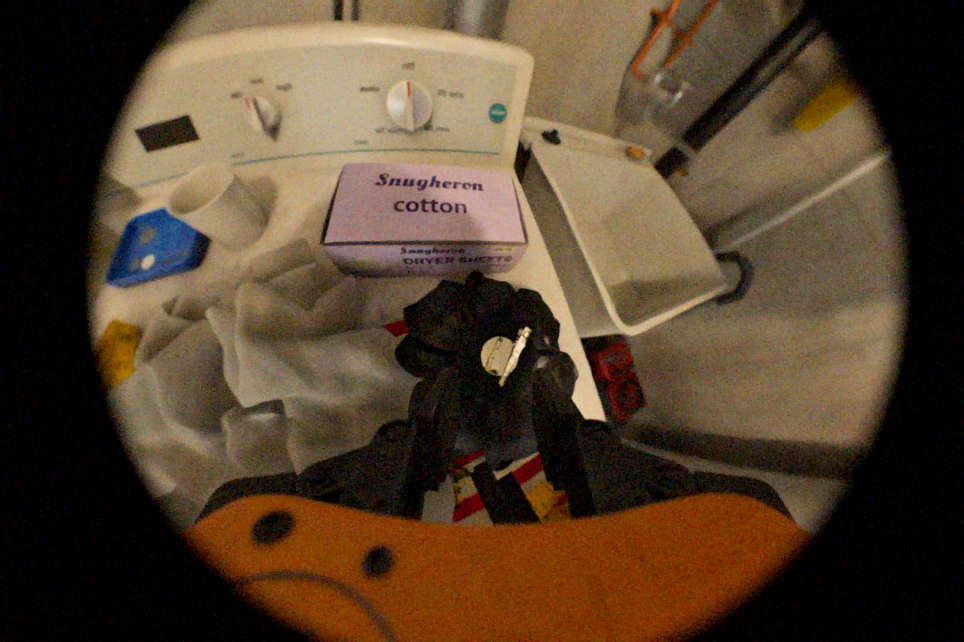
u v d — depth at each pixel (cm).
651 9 27.1
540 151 50.2
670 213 63.5
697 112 53.8
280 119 16.1
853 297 27.9
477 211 17.5
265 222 16.7
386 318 17.3
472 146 26.6
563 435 5.7
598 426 5.5
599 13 28.5
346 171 15.6
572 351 20.8
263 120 14.4
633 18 29.2
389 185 16.2
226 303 13.1
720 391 66.1
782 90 34.5
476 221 17.0
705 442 69.6
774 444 44.2
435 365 13.5
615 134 59.9
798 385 40.6
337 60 14.8
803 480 25.7
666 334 90.5
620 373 95.6
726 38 30.6
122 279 8.1
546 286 23.3
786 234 44.1
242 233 14.3
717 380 67.6
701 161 65.6
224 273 13.9
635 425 108.8
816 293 37.3
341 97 17.4
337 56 14.5
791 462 37.4
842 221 29.3
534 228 26.6
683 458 62.0
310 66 14.1
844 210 28.3
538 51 34.9
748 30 27.4
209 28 13.0
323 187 20.7
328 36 13.1
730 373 62.9
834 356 31.8
